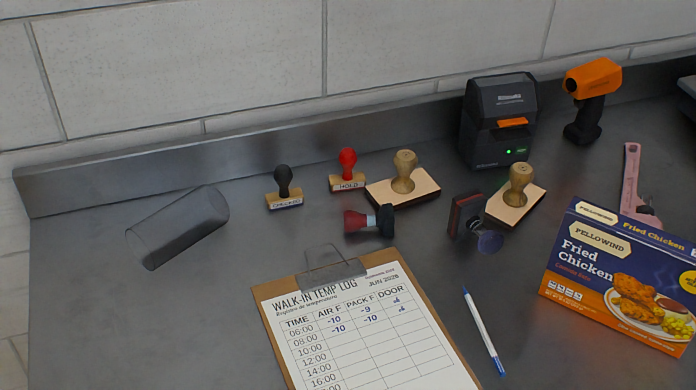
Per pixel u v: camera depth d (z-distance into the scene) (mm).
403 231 1044
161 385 834
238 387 835
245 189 1107
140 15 914
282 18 987
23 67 907
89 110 981
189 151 1056
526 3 1115
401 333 895
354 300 934
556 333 907
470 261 1001
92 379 837
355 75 1097
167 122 1038
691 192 1128
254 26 980
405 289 951
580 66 1132
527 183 1035
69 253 993
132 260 986
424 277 975
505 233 1046
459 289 960
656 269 819
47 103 952
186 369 852
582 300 915
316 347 875
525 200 1067
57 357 860
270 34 997
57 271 966
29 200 1018
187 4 925
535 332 907
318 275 957
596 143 1223
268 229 1040
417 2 1045
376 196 1079
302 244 1018
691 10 1252
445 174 1147
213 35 968
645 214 1058
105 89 968
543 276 931
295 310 919
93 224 1038
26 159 999
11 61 896
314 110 1116
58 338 881
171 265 980
